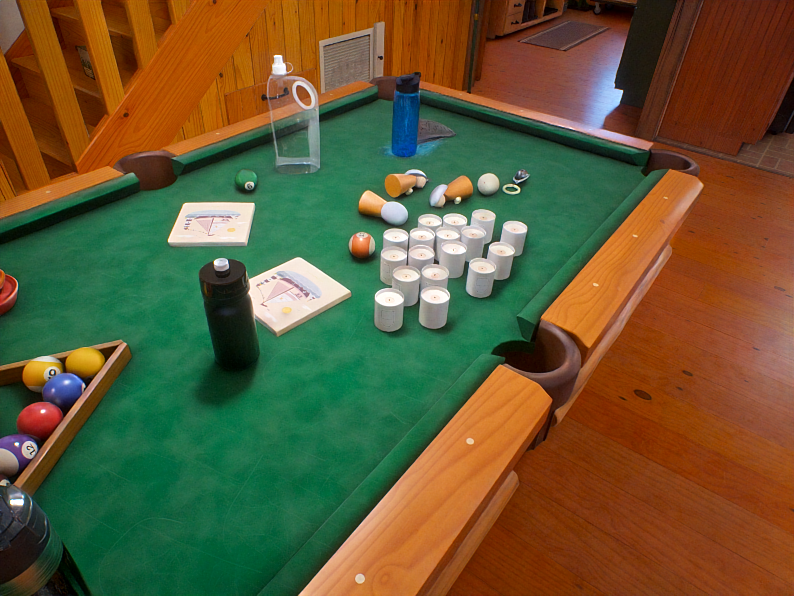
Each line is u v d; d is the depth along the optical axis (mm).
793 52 3313
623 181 1580
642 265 1178
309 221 1325
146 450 799
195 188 1428
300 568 635
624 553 1514
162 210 1333
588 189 1529
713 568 1493
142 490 749
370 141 1722
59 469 769
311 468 788
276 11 2797
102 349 915
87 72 2611
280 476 776
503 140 1778
